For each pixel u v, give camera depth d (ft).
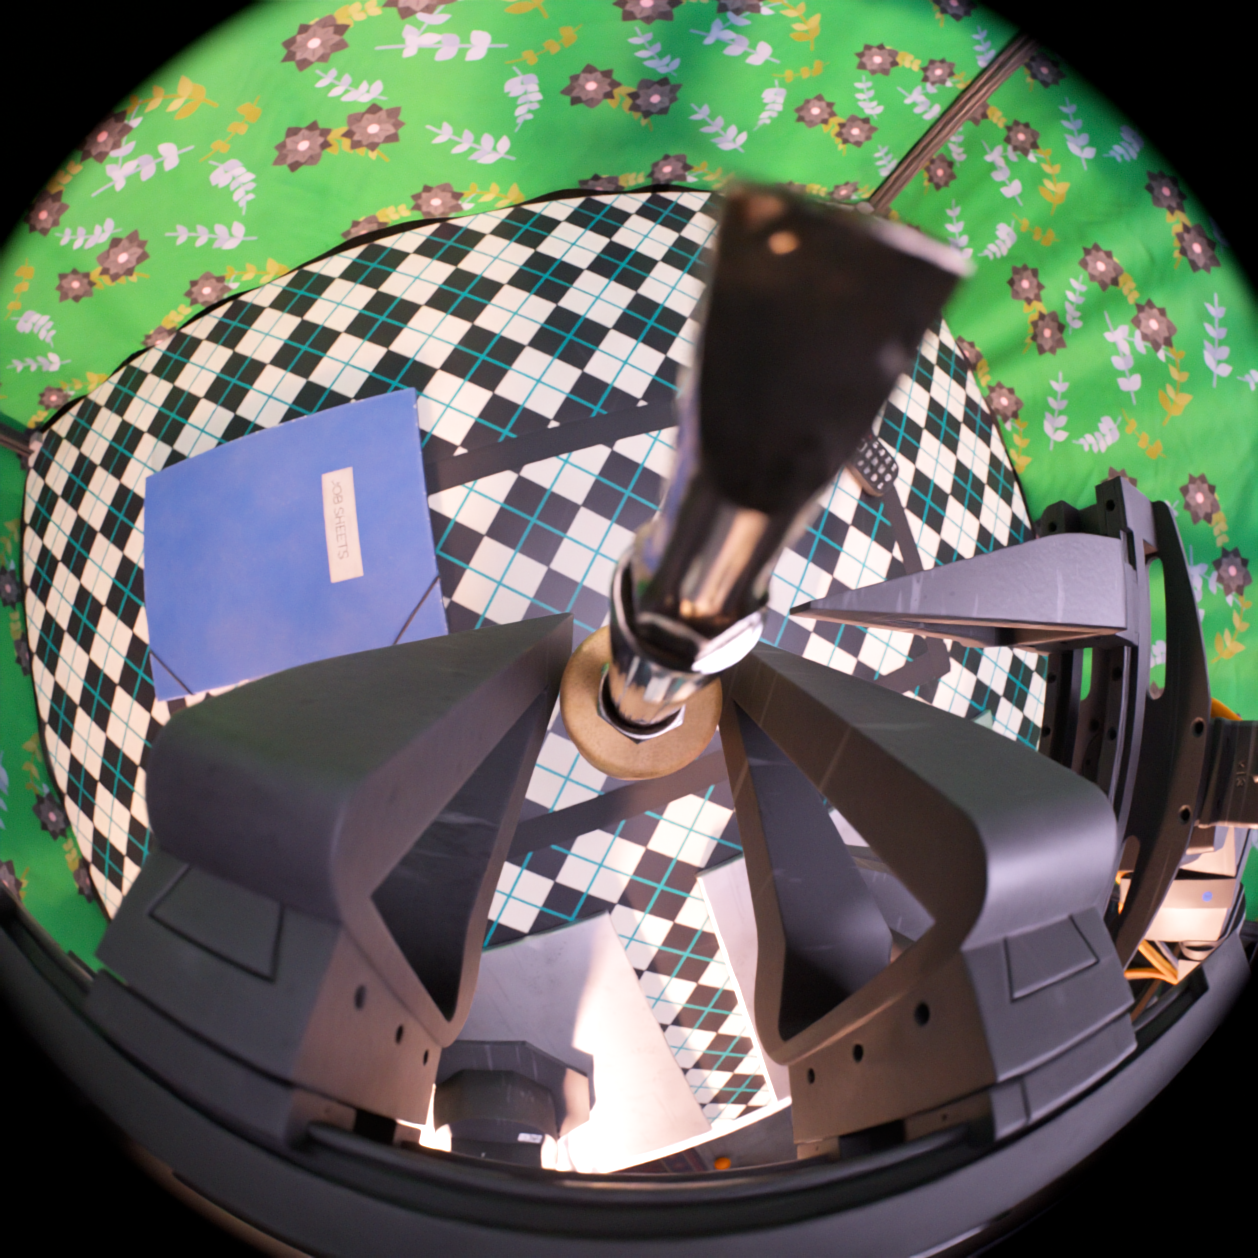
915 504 1.653
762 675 0.241
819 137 1.294
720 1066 1.407
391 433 1.323
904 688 1.596
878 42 0.674
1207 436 0.754
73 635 1.085
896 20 0.522
